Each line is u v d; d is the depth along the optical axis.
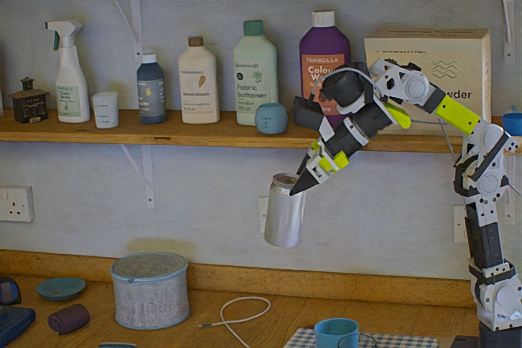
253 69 2.303
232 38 2.454
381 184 2.434
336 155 1.918
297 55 2.416
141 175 2.567
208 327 2.405
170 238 2.640
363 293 2.496
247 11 2.425
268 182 2.520
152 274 2.404
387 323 2.370
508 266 2.050
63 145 2.667
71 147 2.661
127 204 2.653
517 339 2.080
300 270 2.544
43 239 2.759
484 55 2.122
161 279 2.384
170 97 2.541
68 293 2.631
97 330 2.418
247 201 2.549
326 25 2.232
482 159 1.980
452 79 2.130
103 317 2.489
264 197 2.520
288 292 2.555
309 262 2.541
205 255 2.622
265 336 2.342
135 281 2.380
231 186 2.552
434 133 2.171
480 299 2.084
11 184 2.746
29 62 2.636
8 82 2.670
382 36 2.165
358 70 1.881
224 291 2.608
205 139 2.275
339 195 2.473
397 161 2.408
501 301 2.061
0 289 2.558
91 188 2.673
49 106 2.650
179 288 2.424
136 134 2.326
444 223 2.412
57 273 2.748
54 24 2.442
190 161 2.568
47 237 2.754
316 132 2.251
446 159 2.372
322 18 2.228
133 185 2.634
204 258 2.625
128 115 2.514
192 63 2.353
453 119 1.948
